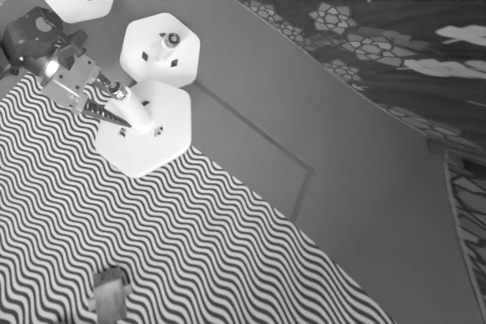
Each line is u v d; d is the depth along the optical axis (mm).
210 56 522
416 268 351
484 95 316
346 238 359
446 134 400
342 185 389
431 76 334
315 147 421
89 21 562
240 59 516
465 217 374
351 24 368
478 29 264
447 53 299
